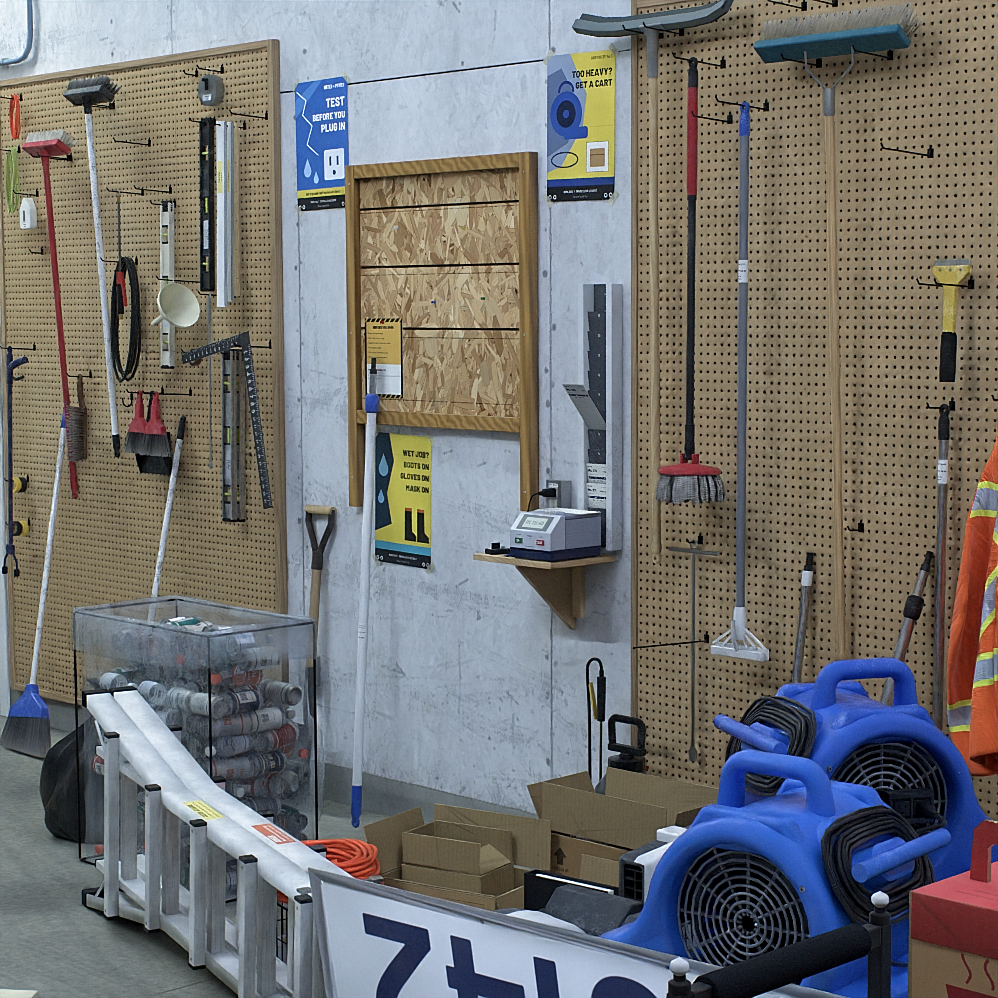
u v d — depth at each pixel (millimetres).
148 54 7829
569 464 6389
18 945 5703
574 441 6367
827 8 5546
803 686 4390
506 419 6517
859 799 3788
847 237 5550
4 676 8866
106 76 7806
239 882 5328
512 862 5698
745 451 5732
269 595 7476
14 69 8510
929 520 5424
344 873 4904
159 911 5549
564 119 6300
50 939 5755
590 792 5574
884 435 5508
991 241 5234
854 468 5585
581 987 3283
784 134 5678
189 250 7681
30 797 7418
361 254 7000
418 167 6731
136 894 5714
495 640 6680
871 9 5350
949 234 5321
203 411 7687
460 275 6658
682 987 2347
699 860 3848
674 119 5956
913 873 3699
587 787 5887
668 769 6144
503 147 6500
